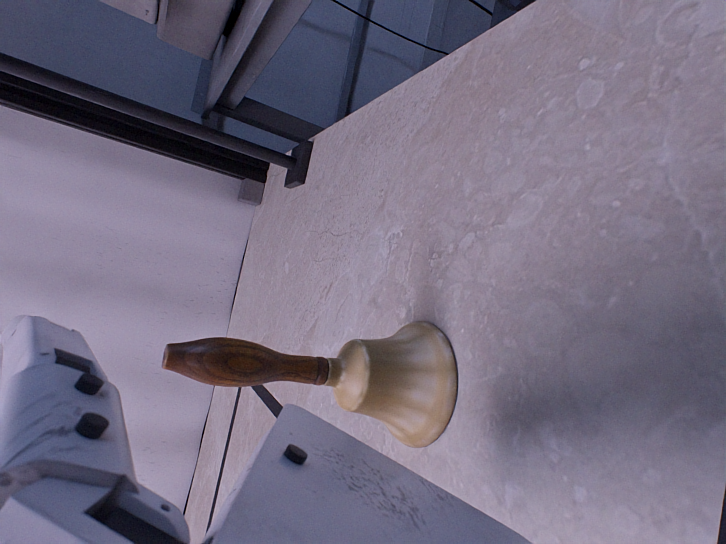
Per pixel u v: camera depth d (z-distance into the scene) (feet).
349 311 1.315
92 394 0.246
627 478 0.557
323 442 0.325
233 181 2.669
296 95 5.104
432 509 0.317
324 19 5.222
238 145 1.873
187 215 2.547
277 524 0.180
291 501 0.206
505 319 0.780
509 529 0.387
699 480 0.494
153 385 2.517
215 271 2.661
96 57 4.178
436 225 1.020
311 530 0.191
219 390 2.533
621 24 0.703
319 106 5.244
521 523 0.672
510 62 0.914
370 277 1.245
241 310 2.479
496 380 0.770
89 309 2.340
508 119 0.882
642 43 0.664
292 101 5.085
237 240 2.694
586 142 0.711
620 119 0.668
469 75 1.031
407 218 1.137
